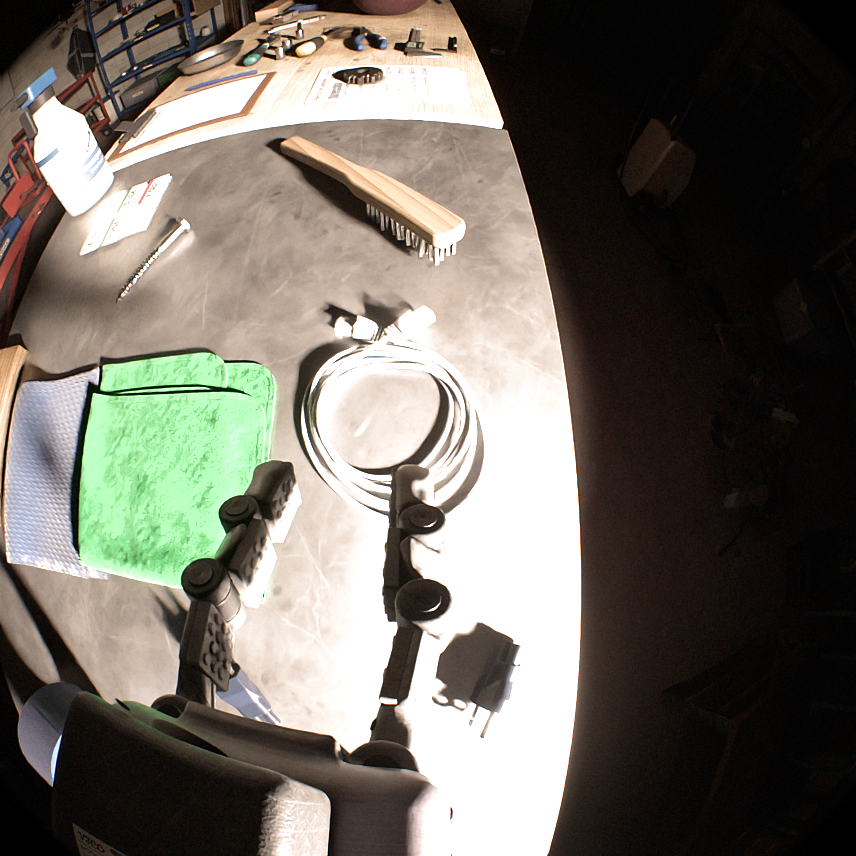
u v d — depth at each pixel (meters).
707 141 2.152
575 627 0.220
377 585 0.216
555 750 0.194
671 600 1.071
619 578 1.077
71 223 0.263
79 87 0.959
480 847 0.161
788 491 1.244
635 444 1.197
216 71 0.372
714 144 1.959
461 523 0.231
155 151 0.304
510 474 0.242
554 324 0.273
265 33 0.443
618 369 1.262
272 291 0.257
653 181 1.312
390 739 0.055
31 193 0.640
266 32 0.433
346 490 0.229
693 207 1.661
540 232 1.390
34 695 0.085
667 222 1.555
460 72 0.384
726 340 1.384
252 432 0.226
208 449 0.215
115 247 0.257
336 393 0.243
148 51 1.100
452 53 0.413
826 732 0.667
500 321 0.269
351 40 0.415
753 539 1.161
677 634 1.040
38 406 0.200
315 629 0.205
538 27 2.643
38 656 0.150
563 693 0.207
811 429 1.369
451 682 0.204
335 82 0.351
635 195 1.405
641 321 1.335
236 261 0.262
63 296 0.239
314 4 0.488
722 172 1.968
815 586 1.139
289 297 0.257
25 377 0.214
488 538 0.230
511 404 0.253
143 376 0.226
